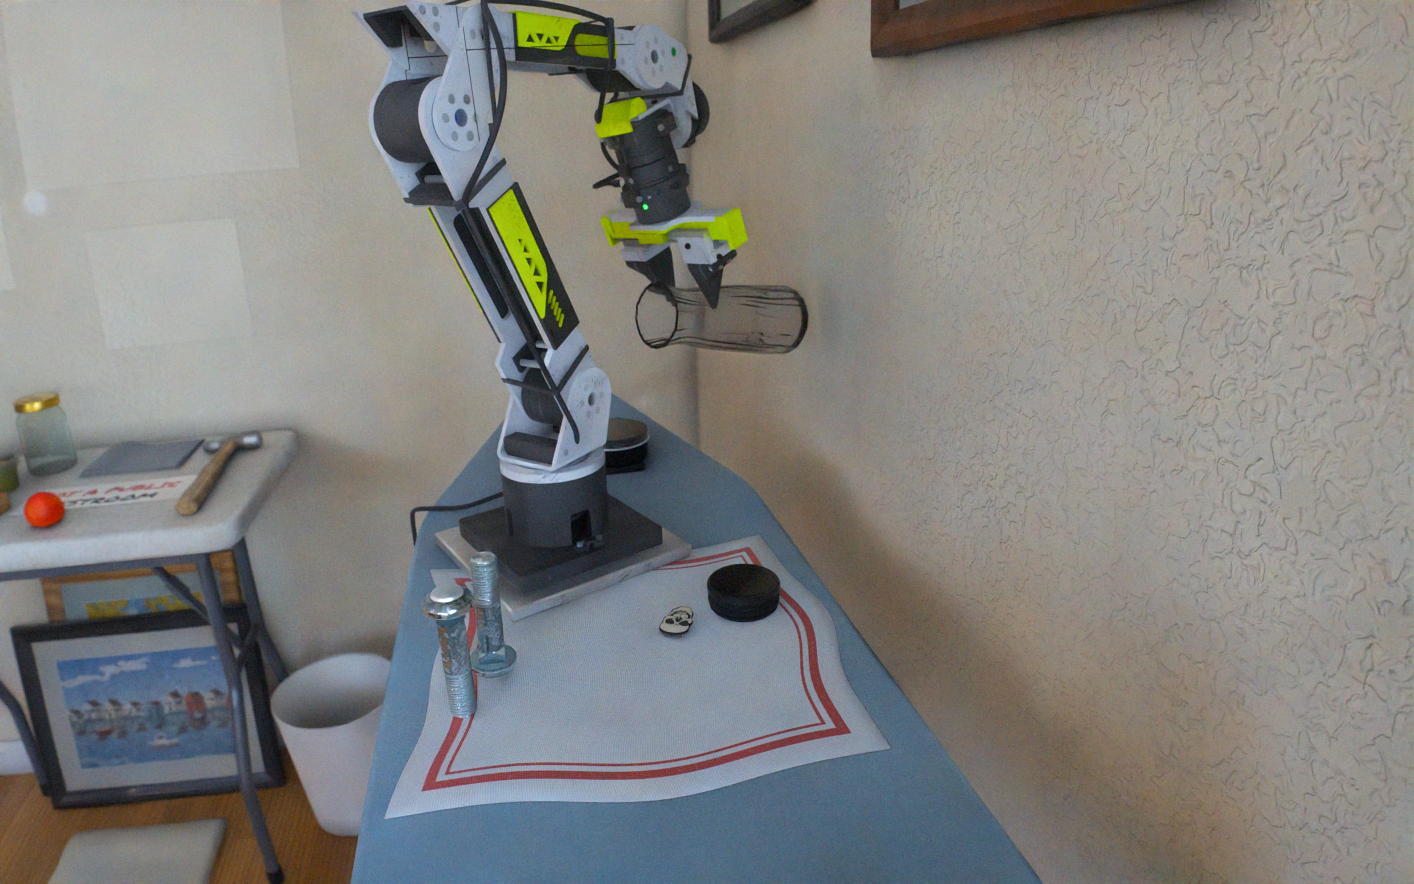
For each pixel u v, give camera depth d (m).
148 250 1.447
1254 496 0.409
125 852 1.457
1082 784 0.571
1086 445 0.542
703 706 0.557
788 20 1.012
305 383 1.586
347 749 1.472
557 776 0.496
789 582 0.710
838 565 1.023
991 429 0.655
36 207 1.375
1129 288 0.488
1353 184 0.336
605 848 0.444
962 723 0.744
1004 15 0.531
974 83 0.628
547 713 0.553
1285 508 0.390
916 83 0.717
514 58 0.599
